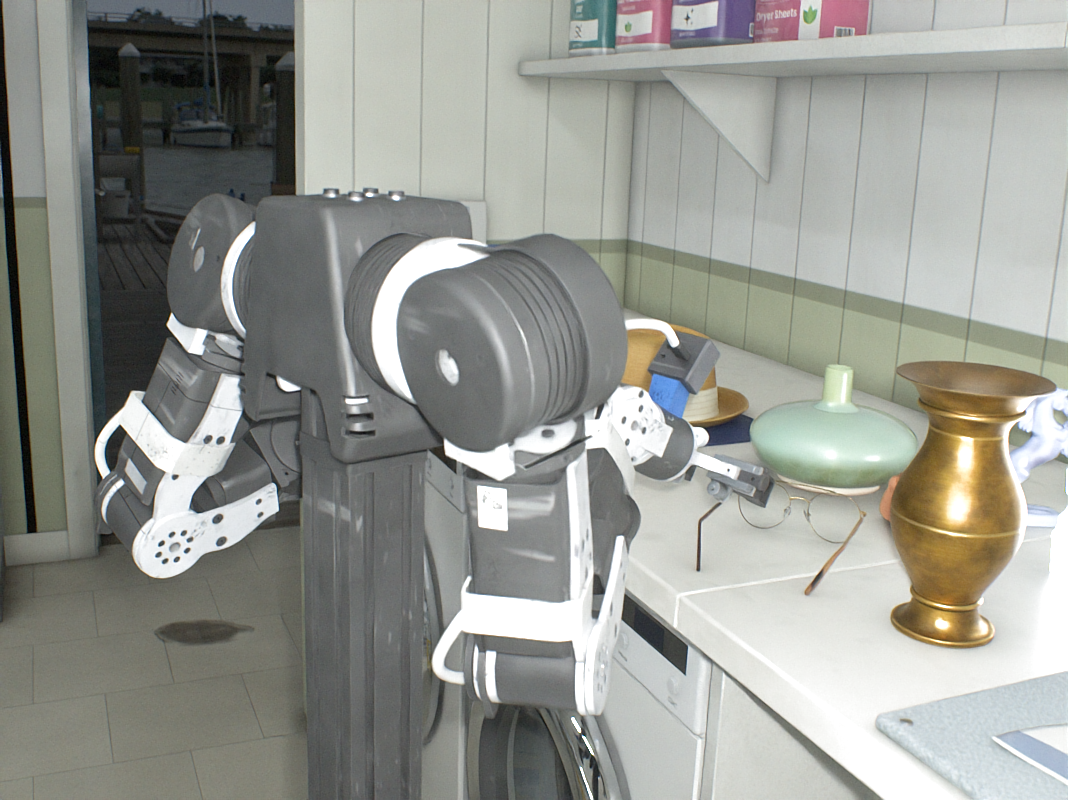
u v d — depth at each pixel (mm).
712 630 921
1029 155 1432
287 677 2648
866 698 801
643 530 1121
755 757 1024
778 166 1930
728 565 1038
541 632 665
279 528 3599
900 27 1633
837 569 1039
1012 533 857
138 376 5563
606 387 622
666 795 1136
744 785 1026
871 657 864
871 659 861
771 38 1591
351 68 2128
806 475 1226
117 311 7306
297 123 2177
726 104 1889
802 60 1432
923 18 1589
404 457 750
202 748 2335
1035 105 1418
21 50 2932
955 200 1557
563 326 590
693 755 1081
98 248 10529
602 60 1920
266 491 920
